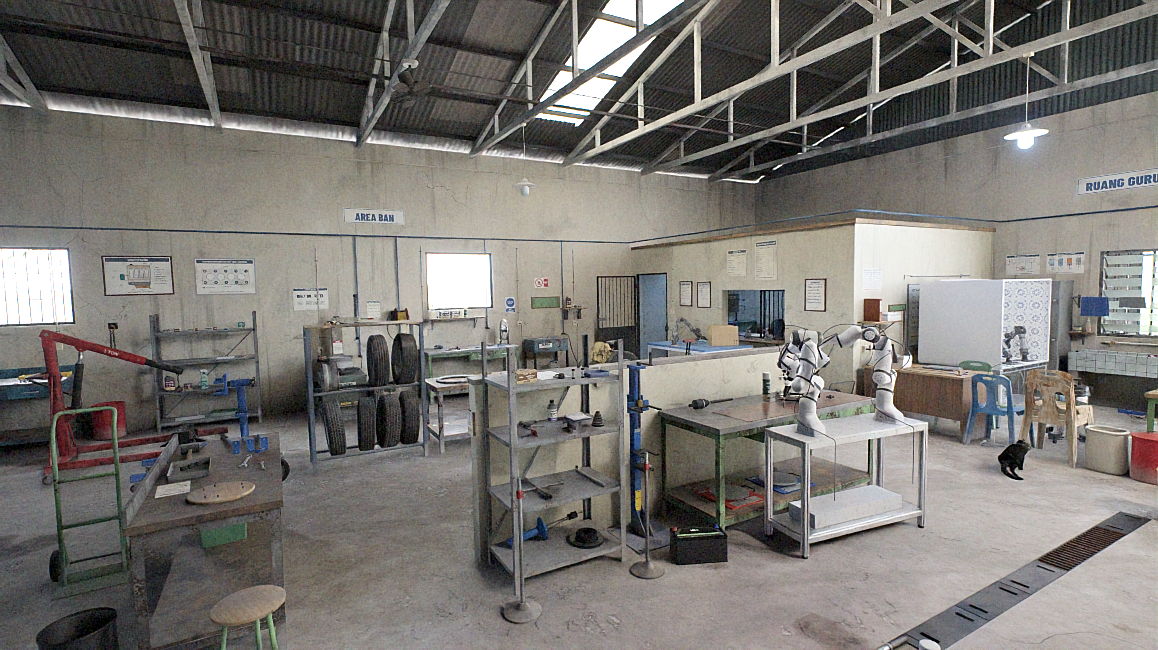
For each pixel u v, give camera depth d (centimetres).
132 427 749.3
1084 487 478.1
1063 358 791.4
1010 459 505.0
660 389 435.8
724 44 793.2
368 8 627.7
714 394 464.6
